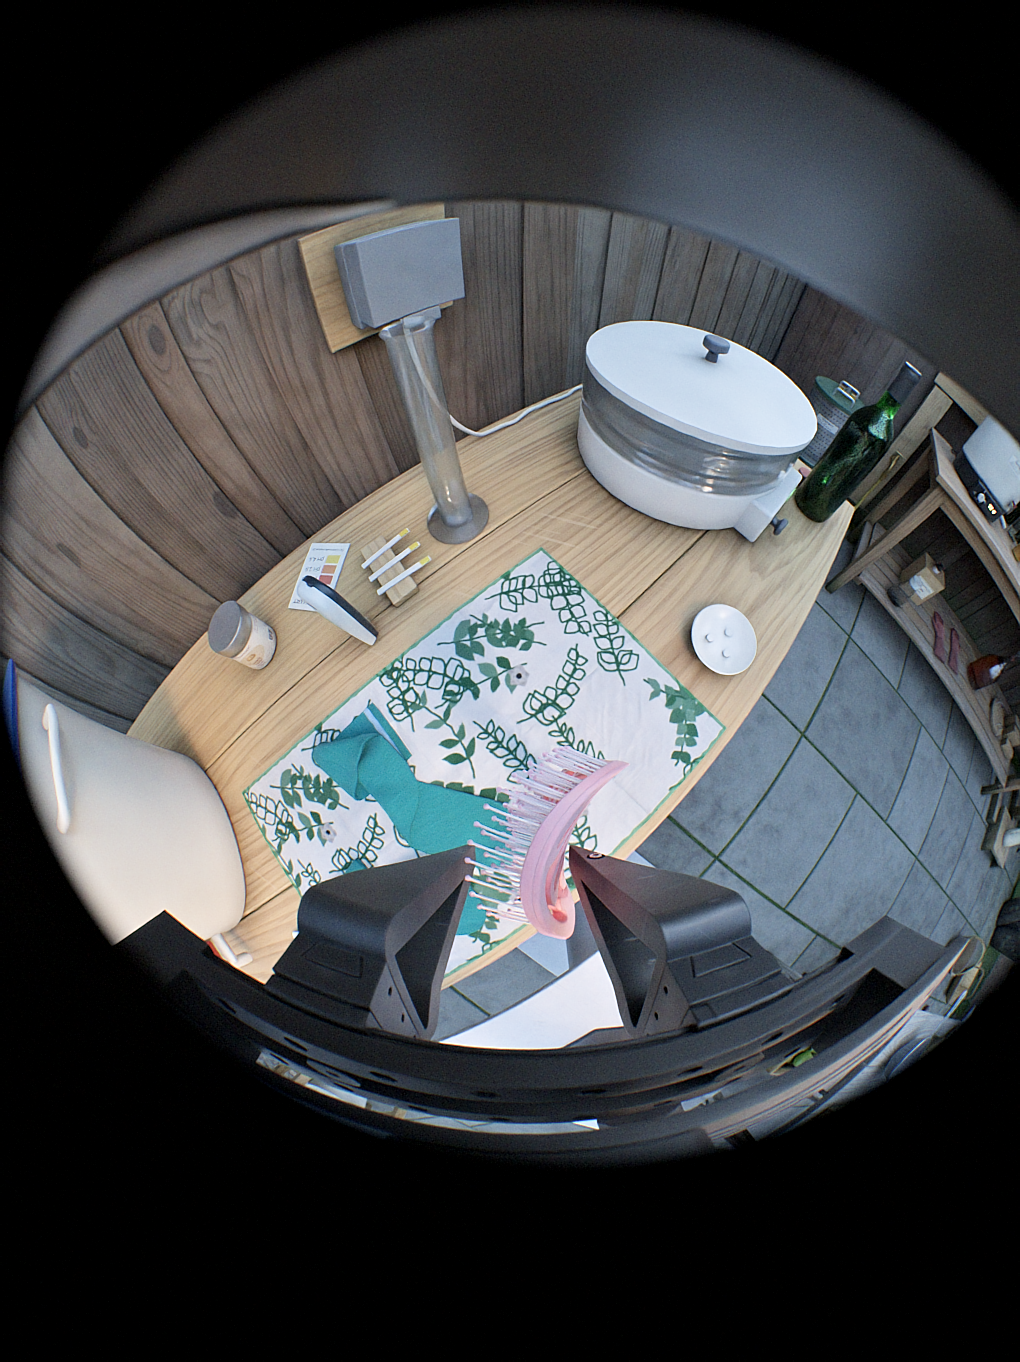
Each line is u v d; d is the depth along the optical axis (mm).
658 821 280
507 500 449
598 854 90
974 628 1182
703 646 366
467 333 432
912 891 670
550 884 84
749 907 790
